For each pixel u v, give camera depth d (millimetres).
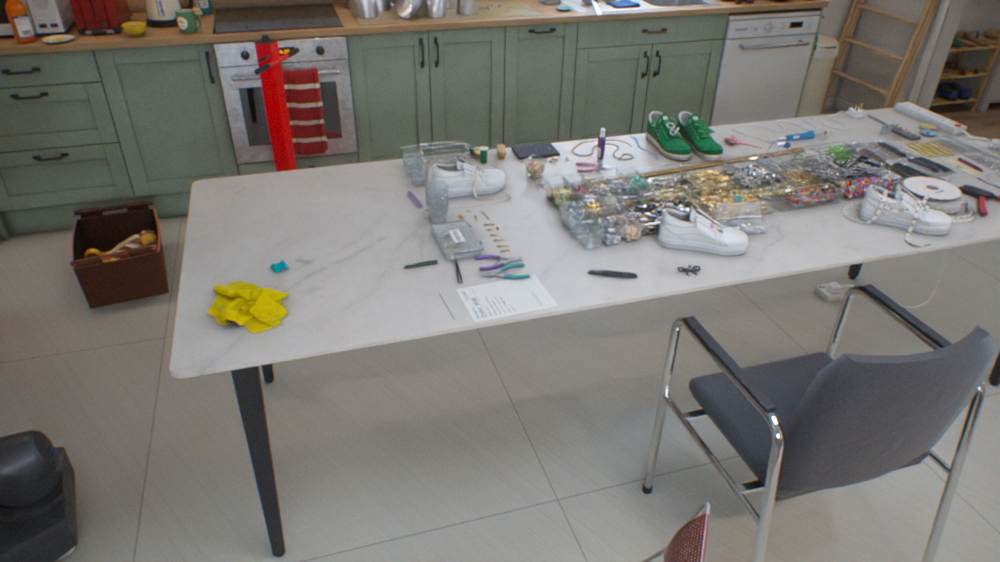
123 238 3331
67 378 2617
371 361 2726
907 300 3136
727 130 2725
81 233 3221
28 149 3279
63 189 3421
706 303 3093
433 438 2390
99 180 3448
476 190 2205
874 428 1512
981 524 2126
